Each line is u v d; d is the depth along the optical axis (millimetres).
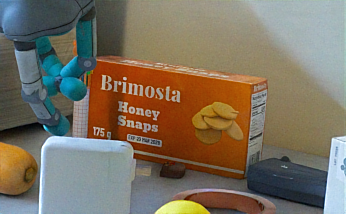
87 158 798
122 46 1295
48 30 796
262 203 873
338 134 1136
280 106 1174
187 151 1036
